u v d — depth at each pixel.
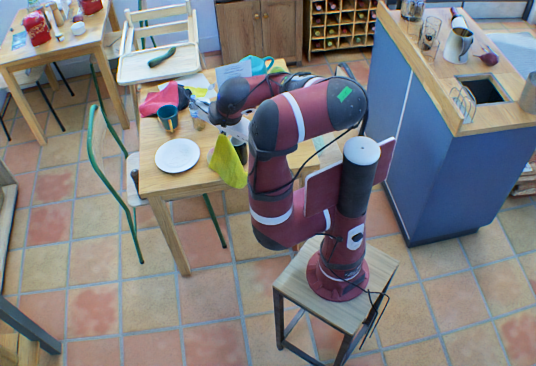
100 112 1.918
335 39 3.222
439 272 2.198
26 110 2.628
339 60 3.291
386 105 2.234
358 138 0.983
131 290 2.221
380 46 2.146
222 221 2.456
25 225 2.494
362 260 1.328
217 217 2.477
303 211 1.151
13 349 1.811
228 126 1.376
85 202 2.580
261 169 0.913
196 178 1.691
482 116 1.612
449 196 1.937
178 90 1.934
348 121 0.863
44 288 2.236
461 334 1.985
